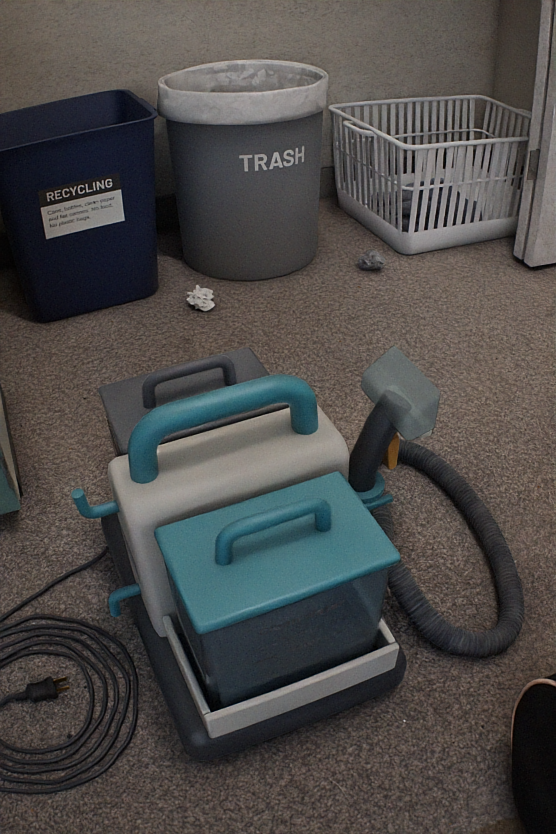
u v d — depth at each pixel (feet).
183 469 2.105
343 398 3.759
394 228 4.943
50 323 4.433
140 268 4.448
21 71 4.273
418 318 4.353
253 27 4.722
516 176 4.878
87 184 3.919
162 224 5.428
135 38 4.452
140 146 3.898
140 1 4.287
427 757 2.219
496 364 3.968
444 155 6.038
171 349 4.151
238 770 2.213
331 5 4.814
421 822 2.026
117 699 2.415
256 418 2.284
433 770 2.177
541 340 4.156
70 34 4.248
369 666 2.158
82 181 3.893
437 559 2.911
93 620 2.711
